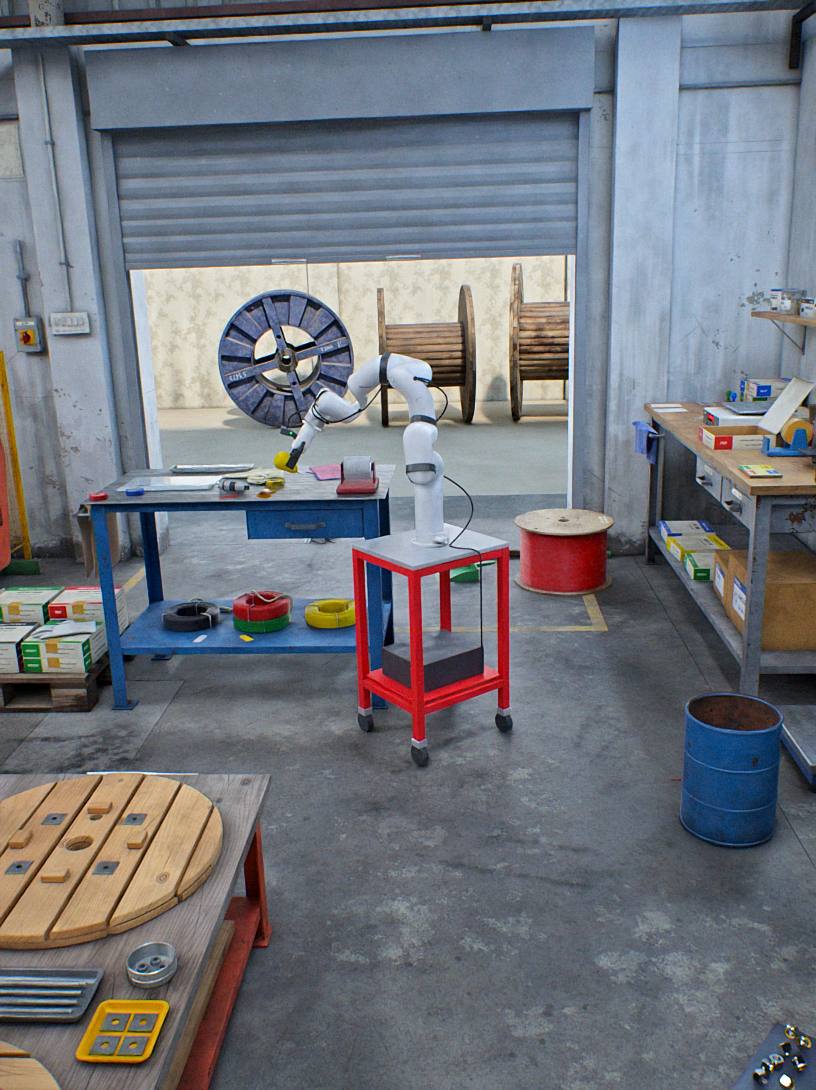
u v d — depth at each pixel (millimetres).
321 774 3240
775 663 3495
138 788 2310
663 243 5046
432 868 2716
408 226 5147
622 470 5376
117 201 5184
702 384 5343
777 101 4945
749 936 2403
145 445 5615
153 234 5233
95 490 5586
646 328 5165
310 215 5161
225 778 2389
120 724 3648
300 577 5310
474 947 2397
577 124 4988
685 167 5053
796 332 5025
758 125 4980
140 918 1857
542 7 4596
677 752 3305
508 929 2458
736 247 5143
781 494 3272
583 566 4869
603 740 3404
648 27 4782
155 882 1930
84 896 1894
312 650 3671
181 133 5123
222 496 3561
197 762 3347
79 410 5466
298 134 5082
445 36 4773
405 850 2804
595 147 5053
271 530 3556
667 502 5530
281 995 2261
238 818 2213
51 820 2157
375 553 3243
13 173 5255
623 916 2492
